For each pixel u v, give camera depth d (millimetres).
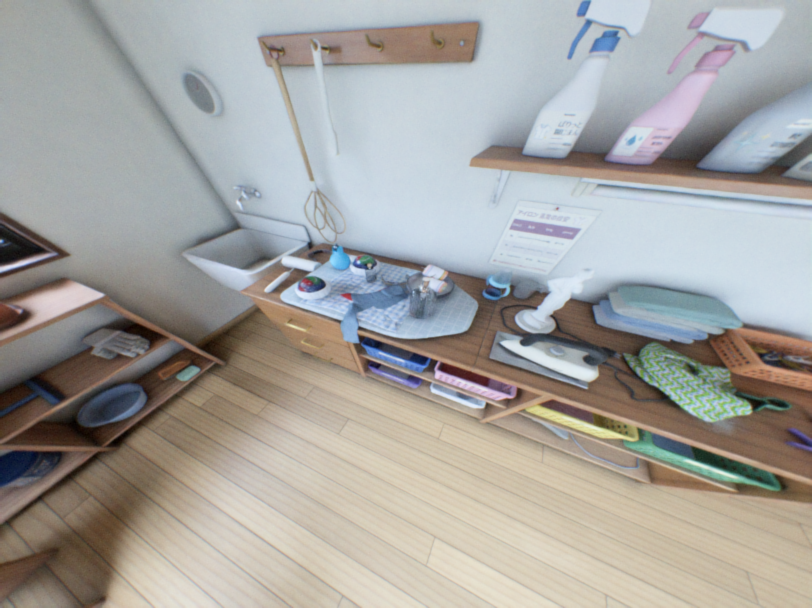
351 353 1040
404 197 814
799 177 372
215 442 1086
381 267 977
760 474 650
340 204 949
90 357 978
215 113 807
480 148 614
